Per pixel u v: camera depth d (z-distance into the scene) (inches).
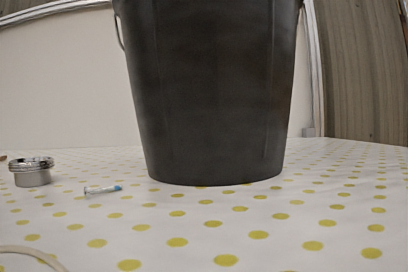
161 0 10.40
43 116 33.16
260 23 10.69
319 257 4.94
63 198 9.91
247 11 10.34
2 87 31.89
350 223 6.42
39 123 33.14
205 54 10.53
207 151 11.45
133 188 11.83
